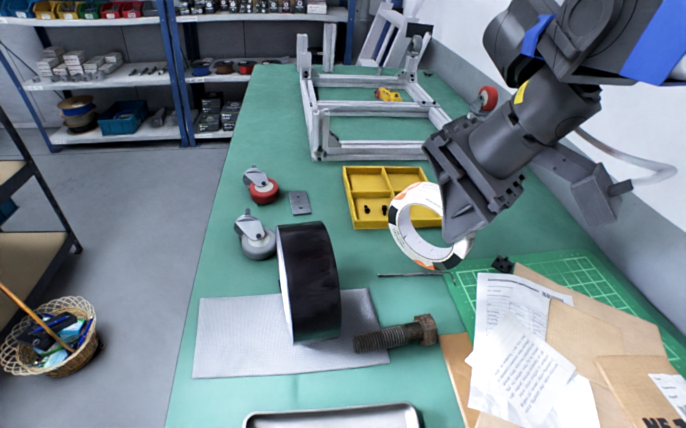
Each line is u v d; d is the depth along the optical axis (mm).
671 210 422
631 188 229
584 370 349
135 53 2273
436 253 428
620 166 497
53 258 1324
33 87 1921
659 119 434
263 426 306
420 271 479
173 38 1858
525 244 532
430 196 375
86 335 1168
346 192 608
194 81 2049
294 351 373
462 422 318
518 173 328
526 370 347
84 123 2224
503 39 270
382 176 647
